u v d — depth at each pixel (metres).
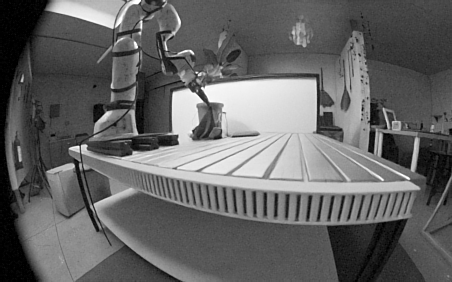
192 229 0.713
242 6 1.438
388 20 1.228
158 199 0.977
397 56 2.139
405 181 0.158
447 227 0.625
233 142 0.597
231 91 1.488
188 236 0.649
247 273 0.473
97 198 0.752
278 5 1.442
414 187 0.134
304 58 2.961
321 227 0.780
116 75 0.315
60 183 0.423
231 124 1.544
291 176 0.193
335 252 0.800
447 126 1.767
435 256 0.445
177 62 0.546
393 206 0.142
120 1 0.731
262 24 1.920
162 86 3.615
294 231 0.760
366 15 1.312
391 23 1.263
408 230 0.822
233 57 1.986
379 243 0.197
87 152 0.310
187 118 1.625
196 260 0.500
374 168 0.220
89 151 0.318
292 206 0.159
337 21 1.645
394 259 0.598
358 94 1.763
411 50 1.704
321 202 0.156
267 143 0.554
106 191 0.881
